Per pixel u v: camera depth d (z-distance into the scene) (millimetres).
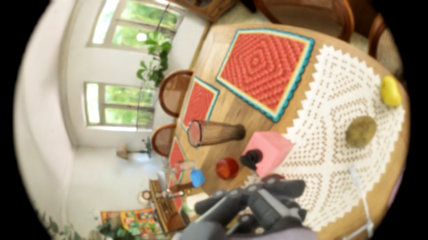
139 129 2789
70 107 1334
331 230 100
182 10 1721
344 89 162
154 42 1528
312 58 231
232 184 460
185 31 2022
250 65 418
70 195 768
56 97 832
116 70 1735
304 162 251
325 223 132
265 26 350
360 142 97
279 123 328
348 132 134
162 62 1799
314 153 229
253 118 408
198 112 700
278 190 72
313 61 230
